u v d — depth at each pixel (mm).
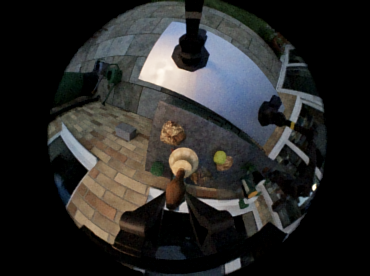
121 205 256
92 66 543
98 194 212
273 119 381
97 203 171
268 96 390
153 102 1112
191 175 524
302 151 360
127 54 670
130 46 597
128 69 817
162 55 314
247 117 484
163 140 361
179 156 197
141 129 914
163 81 395
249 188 434
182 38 165
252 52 615
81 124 413
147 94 1049
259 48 519
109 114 823
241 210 501
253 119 488
